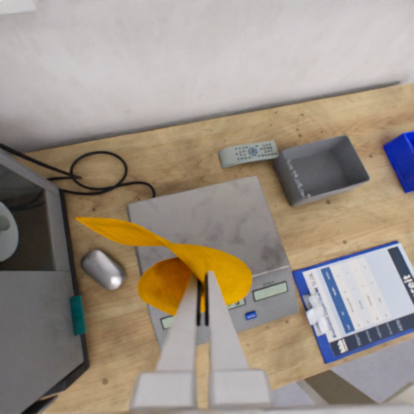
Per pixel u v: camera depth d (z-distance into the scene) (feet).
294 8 1.525
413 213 2.182
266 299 1.668
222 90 2.072
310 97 2.532
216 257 0.568
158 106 2.051
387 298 1.935
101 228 0.489
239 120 2.299
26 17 1.193
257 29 1.598
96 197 1.978
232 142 2.227
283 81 2.171
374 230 2.104
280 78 2.122
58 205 1.785
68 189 1.977
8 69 1.414
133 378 1.653
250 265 1.574
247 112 2.488
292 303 1.714
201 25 1.470
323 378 2.629
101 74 1.610
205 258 0.455
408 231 2.129
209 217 1.639
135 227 0.412
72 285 1.677
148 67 1.655
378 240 2.082
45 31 1.275
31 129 1.916
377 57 2.199
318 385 2.560
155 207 1.627
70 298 1.591
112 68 1.589
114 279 1.749
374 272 1.985
